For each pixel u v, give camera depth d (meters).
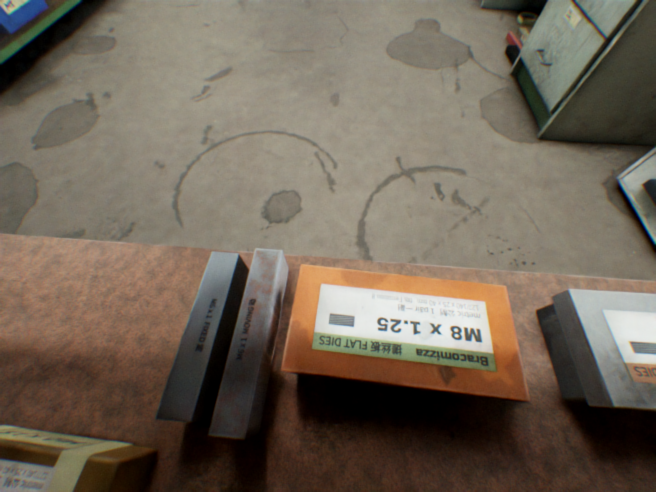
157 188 0.936
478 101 1.192
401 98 1.200
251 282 0.224
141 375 0.226
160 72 1.291
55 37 1.452
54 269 0.273
